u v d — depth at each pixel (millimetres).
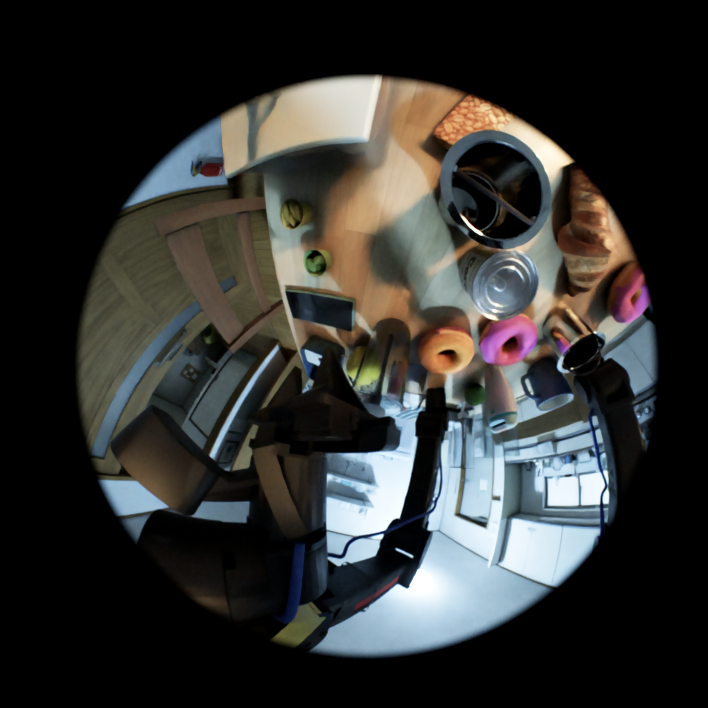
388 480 1784
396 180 66
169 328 359
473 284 94
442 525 1472
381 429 52
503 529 500
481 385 263
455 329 180
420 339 237
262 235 591
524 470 864
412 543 119
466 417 337
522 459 781
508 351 160
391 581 56
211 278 179
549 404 141
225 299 247
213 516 450
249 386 1346
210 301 206
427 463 225
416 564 86
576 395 141
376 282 176
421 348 213
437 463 223
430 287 158
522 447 865
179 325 427
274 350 1673
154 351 281
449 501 1738
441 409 318
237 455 934
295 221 102
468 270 101
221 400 1821
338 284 193
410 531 142
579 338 53
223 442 977
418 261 136
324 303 218
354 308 216
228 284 706
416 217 94
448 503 1726
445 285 148
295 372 151
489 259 70
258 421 100
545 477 572
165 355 350
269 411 112
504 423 149
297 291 209
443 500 1844
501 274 76
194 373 2325
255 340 1935
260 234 583
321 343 299
